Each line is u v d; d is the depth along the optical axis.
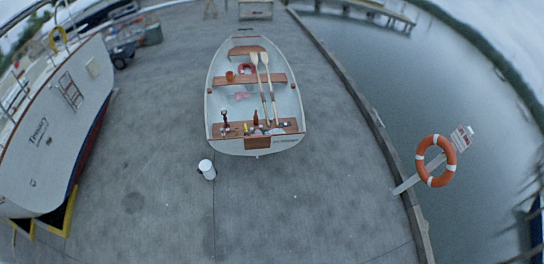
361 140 2.812
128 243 1.708
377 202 2.167
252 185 2.330
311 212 2.122
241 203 2.180
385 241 1.825
